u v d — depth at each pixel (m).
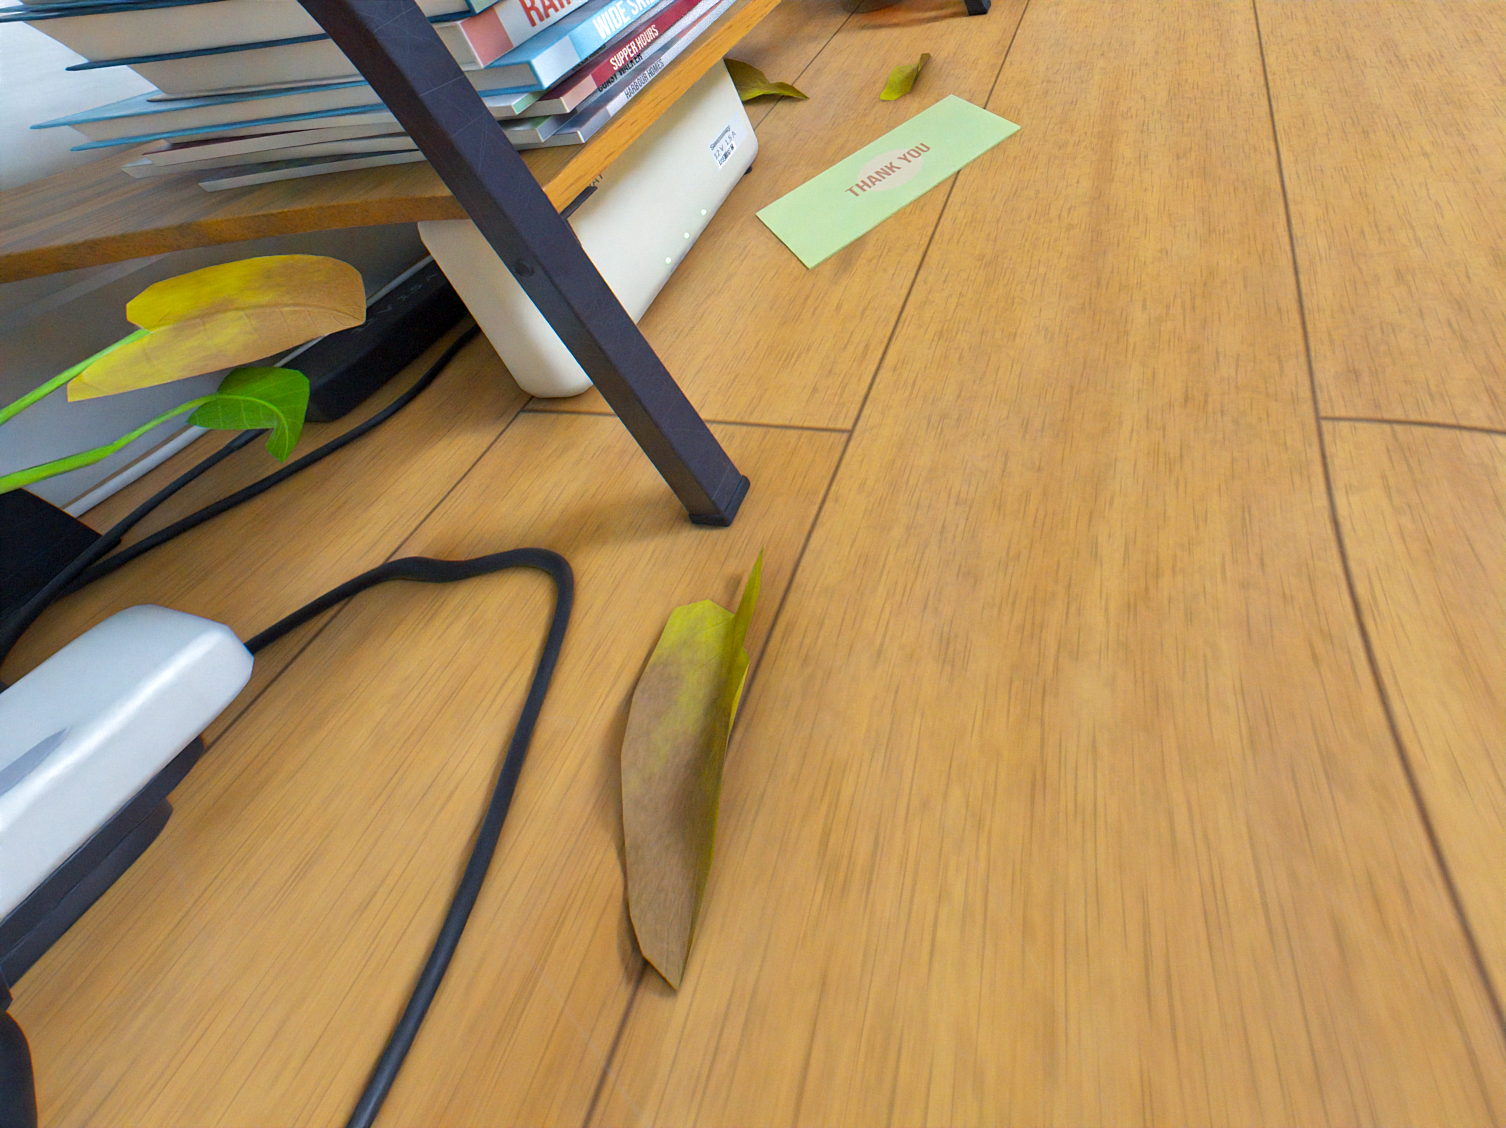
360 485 0.461
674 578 0.355
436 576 0.392
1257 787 0.262
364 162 0.387
